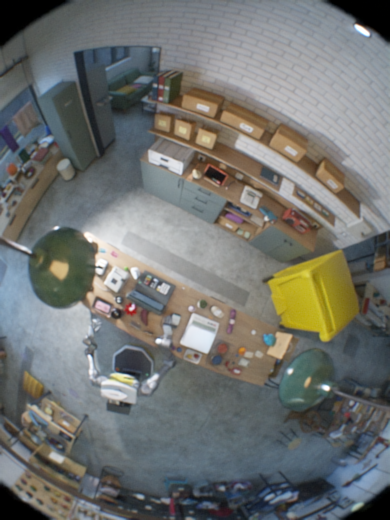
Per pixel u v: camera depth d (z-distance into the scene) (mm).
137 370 2280
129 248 2819
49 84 1282
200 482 2036
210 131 1676
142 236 2882
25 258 2479
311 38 381
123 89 2829
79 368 2347
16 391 1916
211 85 1203
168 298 1839
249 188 2157
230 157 1833
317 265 1792
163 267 2848
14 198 2131
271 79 928
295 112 1125
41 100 1212
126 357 2292
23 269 2440
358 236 1876
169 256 2891
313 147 1351
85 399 2244
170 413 2434
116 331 2571
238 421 2545
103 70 1503
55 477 946
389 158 866
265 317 2949
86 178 2905
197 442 2363
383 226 1532
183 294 1929
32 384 1973
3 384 1851
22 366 2098
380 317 2470
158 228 2942
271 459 2400
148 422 2340
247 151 1822
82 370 2350
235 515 1203
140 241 2863
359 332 3239
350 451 2565
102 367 2424
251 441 2475
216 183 2183
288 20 303
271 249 2831
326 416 2754
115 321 1774
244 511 1474
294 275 2179
